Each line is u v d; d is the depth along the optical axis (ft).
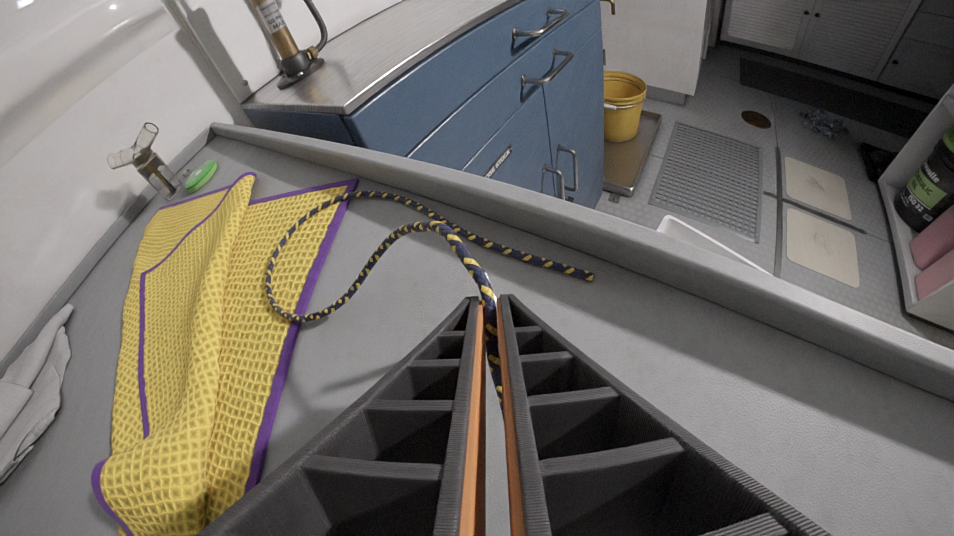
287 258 0.640
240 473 0.386
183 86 1.180
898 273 2.436
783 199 3.524
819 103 4.480
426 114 1.245
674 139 4.618
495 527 0.310
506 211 0.530
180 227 0.877
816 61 4.978
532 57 1.701
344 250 0.623
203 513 0.336
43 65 0.619
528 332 0.239
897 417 0.227
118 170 1.050
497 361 0.320
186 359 0.499
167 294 0.670
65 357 0.676
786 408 0.292
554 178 2.531
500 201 0.520
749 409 0.309
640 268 0.443
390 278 0.557
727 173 4.001
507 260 0.526
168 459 0.339
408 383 0.197
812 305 0.295
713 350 0.366
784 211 3.426
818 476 0.234
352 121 0.996
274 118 1.323
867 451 0.224
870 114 4.005
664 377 0.367
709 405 0.329
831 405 0.270
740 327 0.371
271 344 0.521
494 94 1.549
